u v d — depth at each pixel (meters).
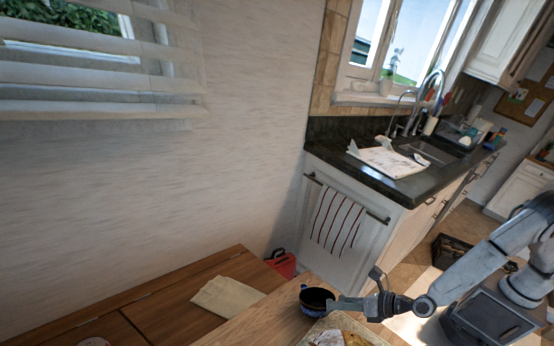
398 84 1.633
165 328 0.865
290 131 1.071
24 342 0.726
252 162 1.015
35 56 0.495
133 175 0.716
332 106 1.162
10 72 0.411
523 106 3.302
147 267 0.936
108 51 0.464
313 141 1.191
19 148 0.524
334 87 1.094
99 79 0.492
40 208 0.606
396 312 0.527
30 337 0.739
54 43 0.413
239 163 0.970
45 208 0.613
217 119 0.802
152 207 0.814
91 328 0.801
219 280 1.061
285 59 0.856
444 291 0.468
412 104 1.717
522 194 3.474
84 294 0.816
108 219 0.735
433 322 0.872
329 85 1.069
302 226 1.517
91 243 0.740
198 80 0.680
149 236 0.867
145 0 0.561
